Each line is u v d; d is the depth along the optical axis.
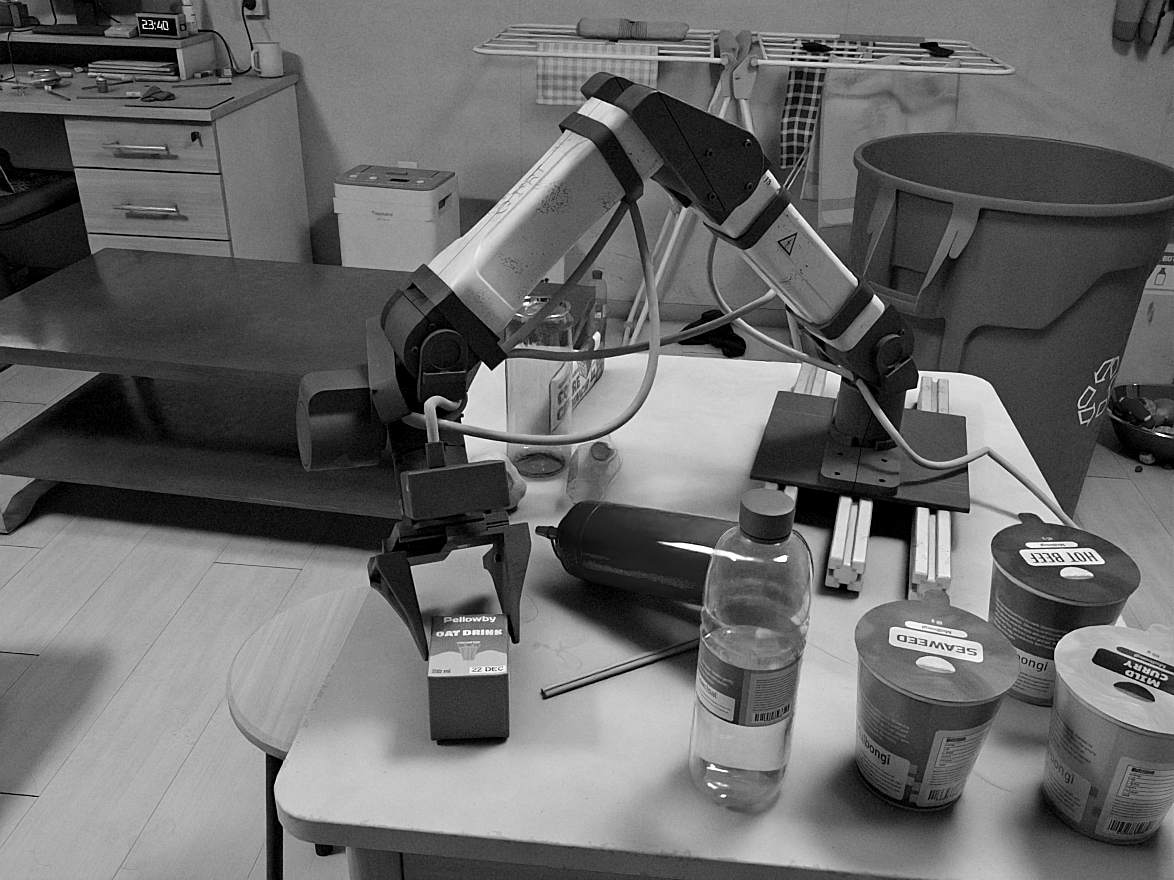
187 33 3.008
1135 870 0.638
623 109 0.748
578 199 0.770
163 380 2.541
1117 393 2.756
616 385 1.246
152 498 2.369
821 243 0.884
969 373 1.999
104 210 2.787
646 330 3.350
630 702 0.760
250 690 1.156
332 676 0.776
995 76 3.001
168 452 2.223
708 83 3.085
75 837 1.528
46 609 2.001
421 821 0.658
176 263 2.451
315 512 2.333
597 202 0.777
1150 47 2.927
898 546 0.951
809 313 0.913
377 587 0.803
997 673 0.636
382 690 0.764
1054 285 1.874
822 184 2.666
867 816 0.671
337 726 0.731
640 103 0.735
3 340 2.021
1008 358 1.965
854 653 0.815
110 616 1.987
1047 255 1.849
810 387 1.184
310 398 0.755
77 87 2.854
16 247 3.543
